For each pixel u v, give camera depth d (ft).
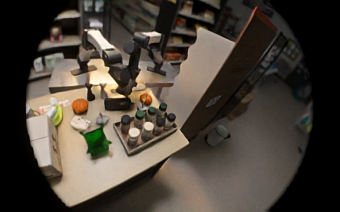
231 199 4.125
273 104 11.035
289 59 17.796
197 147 5.277
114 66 1.787
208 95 2.602
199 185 4.202
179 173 4.303
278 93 13.872
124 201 3.253
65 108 1.986
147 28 10.096
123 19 12.464
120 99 2.159
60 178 1.321
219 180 4.530
